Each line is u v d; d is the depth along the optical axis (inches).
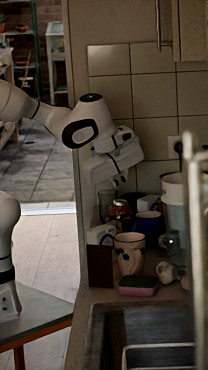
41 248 223.93
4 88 103.85
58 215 250.00
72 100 125.17
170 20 108.00
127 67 123.52
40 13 399.16
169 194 98.99
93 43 123.20
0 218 105.05
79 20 122.51
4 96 103.64
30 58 404.17
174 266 97.99
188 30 100.91
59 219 246.36
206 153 28.68
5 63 320.70
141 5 121.71
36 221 245.83
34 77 398.15
